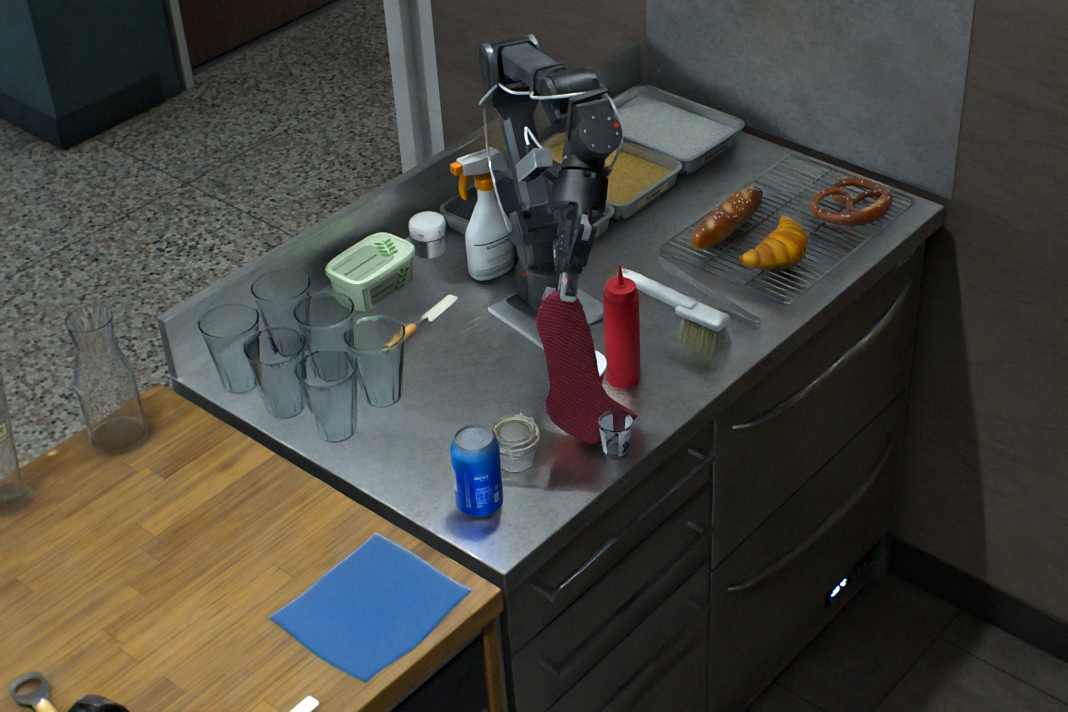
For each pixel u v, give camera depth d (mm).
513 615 2261
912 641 3280
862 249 2752
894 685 3191
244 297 2561
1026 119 2686
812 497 2926
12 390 4004
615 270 2721
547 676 2403
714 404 2451
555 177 2216
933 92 2778
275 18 5522
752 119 3074
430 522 2246
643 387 2471
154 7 5000
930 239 2938
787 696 3176
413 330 2586
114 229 4574
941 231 2913
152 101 5119
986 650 3257
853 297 2696
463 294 2676
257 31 5482
